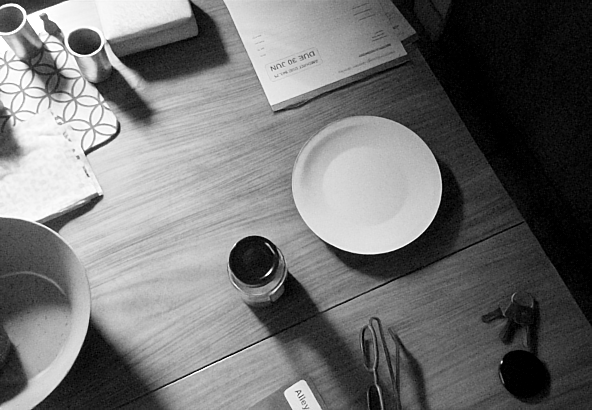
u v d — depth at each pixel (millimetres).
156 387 698
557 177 1462
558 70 1293
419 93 827
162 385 699
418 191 765
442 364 699
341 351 707
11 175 784
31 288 730
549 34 1273
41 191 778
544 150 1468
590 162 1316
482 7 1474
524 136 1528
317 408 684
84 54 838
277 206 773
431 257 745
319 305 727
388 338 711
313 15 872
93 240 763
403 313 721
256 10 878
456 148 796
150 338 718
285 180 786
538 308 720
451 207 767
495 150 1618
